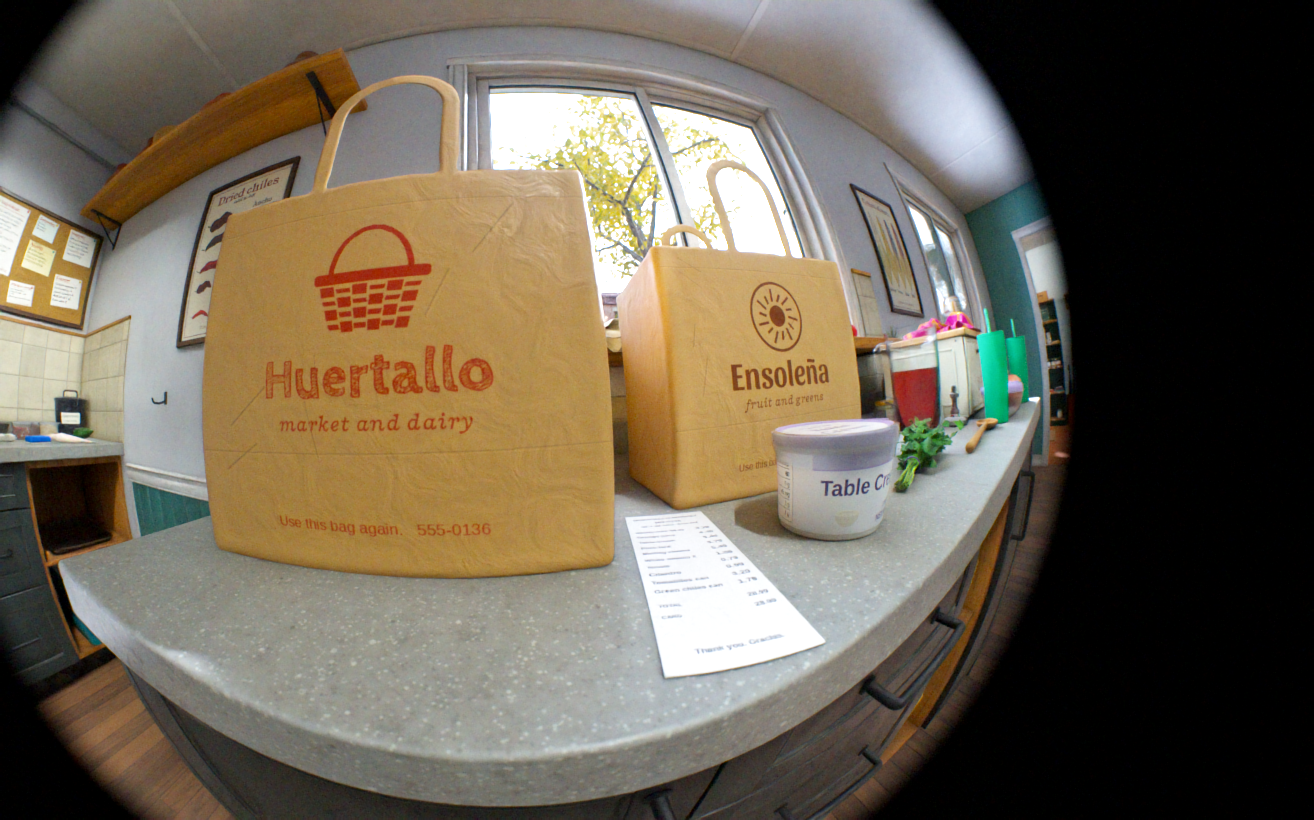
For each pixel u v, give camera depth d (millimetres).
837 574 104
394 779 57
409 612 150
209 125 627
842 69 553
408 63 838
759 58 755
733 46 749
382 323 208
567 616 144
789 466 182
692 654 94
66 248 572
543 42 838
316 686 82
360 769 57
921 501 117
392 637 126
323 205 215
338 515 195
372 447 200
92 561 91
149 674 59
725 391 290
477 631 135
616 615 138
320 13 634
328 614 137
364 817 74
